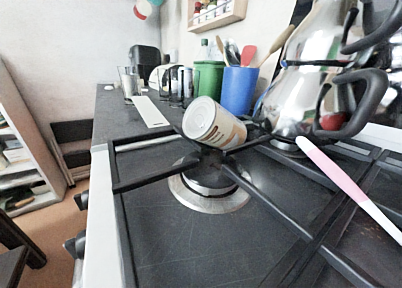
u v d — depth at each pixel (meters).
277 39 0.367
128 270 0.093
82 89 1.123
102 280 0.107
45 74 0.983
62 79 1.038
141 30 1.164
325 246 0.105
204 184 0.181
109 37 1.078
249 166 0.259
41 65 0.955
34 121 1.045
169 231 0.148
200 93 0.613
